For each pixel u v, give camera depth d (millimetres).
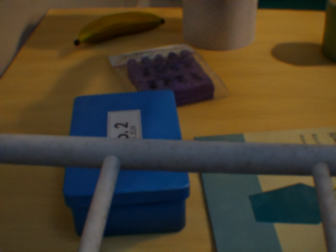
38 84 719
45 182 543
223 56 775
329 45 744
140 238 474
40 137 196
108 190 175
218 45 784
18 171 559
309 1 1198
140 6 1643
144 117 531
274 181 530
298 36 832
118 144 191
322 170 180
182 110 653
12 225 490
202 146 189
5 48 784
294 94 680
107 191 175
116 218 461
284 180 530
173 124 519
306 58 766
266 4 1217
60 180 545
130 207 454
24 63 775
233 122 628
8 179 548
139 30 846
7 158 195
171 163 189
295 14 912
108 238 475
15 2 813
